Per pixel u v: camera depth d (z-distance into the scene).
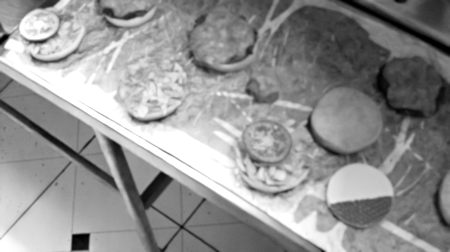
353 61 0.883
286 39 0.947
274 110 0.887
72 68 1.060
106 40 1.071
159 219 1.794
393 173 0.769
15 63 1.114
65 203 1.929
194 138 0.908
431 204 0.725
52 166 2.019
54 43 1.046
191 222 1.755
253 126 0.810
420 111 0.786
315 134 0.822
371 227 0.743
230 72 0.950
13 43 1.142
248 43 0.919
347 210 0.759
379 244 0.727
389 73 0.830
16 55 1.124
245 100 0.913
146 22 1.064
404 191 0.750
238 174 0.852
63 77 1.056
